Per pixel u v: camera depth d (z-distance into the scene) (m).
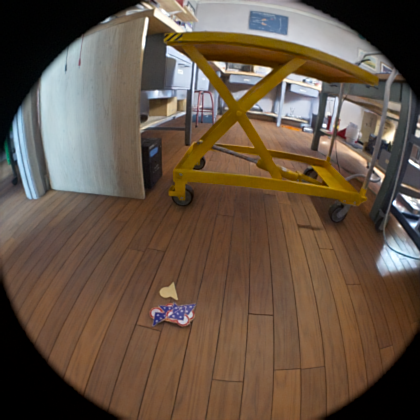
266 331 0.394
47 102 0.557
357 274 0.536
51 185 0.817
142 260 0.538
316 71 0.729
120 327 0.361
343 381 0.261
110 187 0.786
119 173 0.745
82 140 0.670
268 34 2.308
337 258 0.598
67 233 0.580
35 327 0.275
